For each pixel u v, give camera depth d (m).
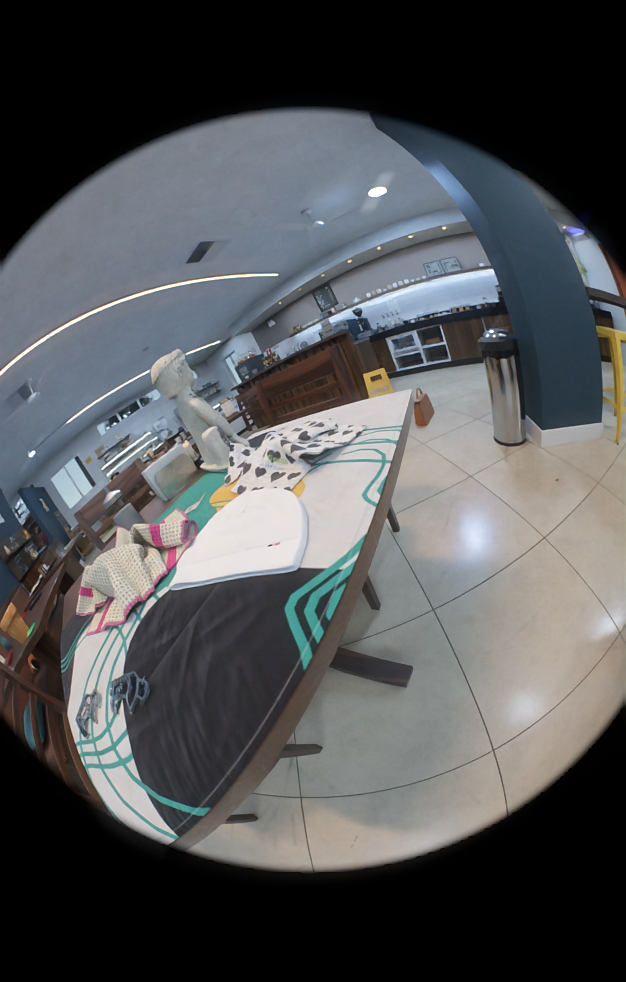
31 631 0.302
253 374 3.750
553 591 0.485
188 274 1.882
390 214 1.620
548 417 0.898
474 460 1.272
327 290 3.914
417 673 0.569
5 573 0.854
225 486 0.428
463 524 0.967
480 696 0.392
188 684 0.120
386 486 0.237
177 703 0.106
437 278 2.620
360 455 0.298
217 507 0.366
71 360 1.733
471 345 2.790
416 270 2.759
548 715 0.174
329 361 0.768
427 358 3.611
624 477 0.437
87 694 0.105
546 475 0.863
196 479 0.607
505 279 0.641
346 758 0.396
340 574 0.162
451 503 1.108
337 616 0.144
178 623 0.179
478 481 1.124
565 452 0.866
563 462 0.834
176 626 0.177
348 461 0.299
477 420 1.619
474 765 0.197
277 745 0.085
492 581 0.684
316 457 0.354
